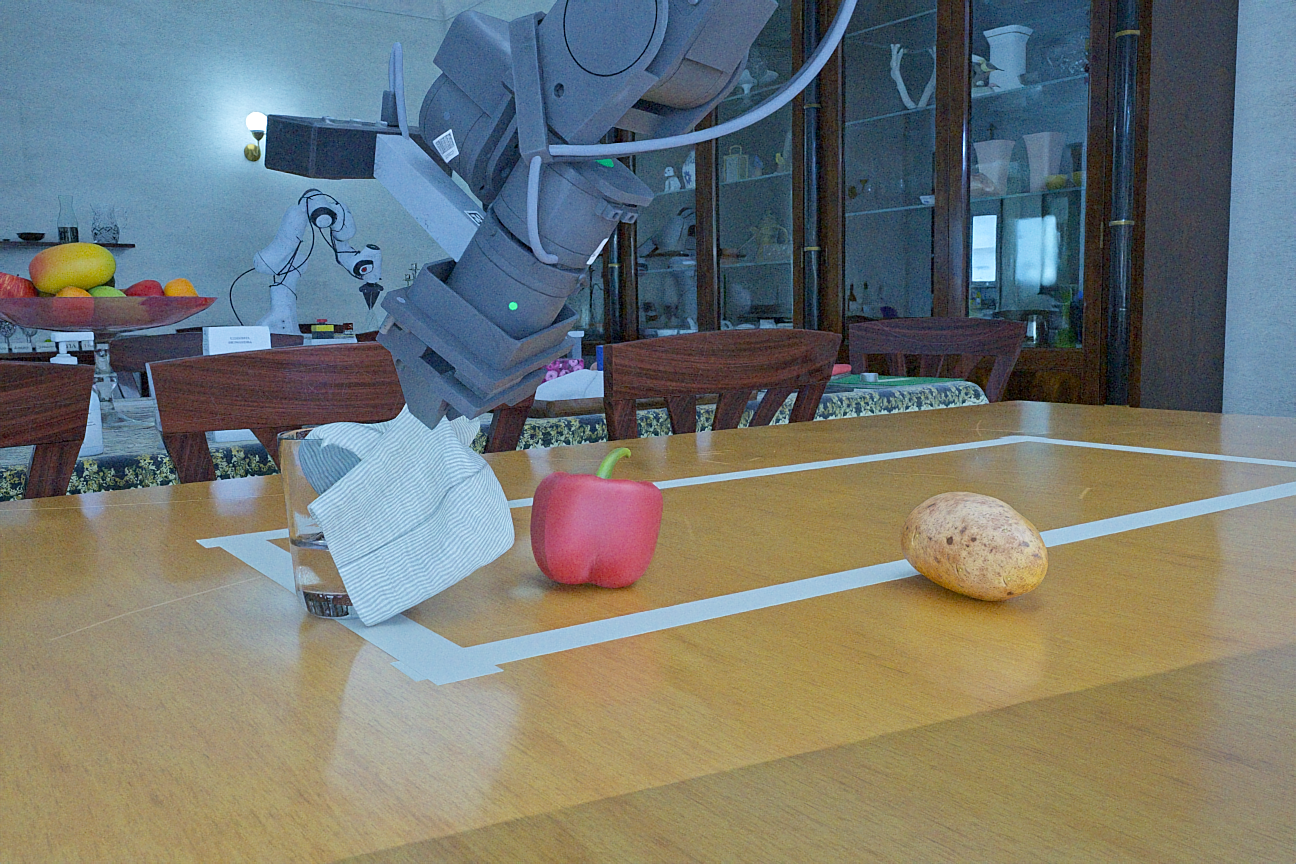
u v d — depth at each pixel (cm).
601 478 65.8
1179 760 40.7
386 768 41.4
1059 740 42.7
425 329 52.9
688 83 49.6
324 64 674.1
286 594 67.9
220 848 35.5
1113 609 60.8
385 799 38.8
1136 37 295.7
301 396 129.5
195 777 41.0
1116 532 81.0
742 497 99.4
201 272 641.3
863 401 222.3
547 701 48.2
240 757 42.8
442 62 54.2
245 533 87.6
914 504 94.1
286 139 52.7
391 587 59.5
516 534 84.9
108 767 42.2
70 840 36.3
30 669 54.3
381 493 59.4
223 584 70.9
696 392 164.5
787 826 36.1
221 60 638.9
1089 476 107.2
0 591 70.4
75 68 595.5
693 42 46.9
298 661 54.6
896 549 76.8
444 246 56.4
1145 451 123.8
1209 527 82.1
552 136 51.9
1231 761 40.5
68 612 64.9
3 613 65.0
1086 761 40.8
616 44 47.0
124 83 610.1
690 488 105.0
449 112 54.2
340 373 131.1
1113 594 63.9
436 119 54.8
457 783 40.0
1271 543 76.3
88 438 146.8
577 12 47.9
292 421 130.0
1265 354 324.1
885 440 139.4
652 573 71.3
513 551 78.8
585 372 200.4
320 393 130.6
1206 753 41.3
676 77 48.6
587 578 66.1
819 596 64.7
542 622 60.5
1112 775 39.5
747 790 38.9
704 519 89.3
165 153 625.1
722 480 109.5
